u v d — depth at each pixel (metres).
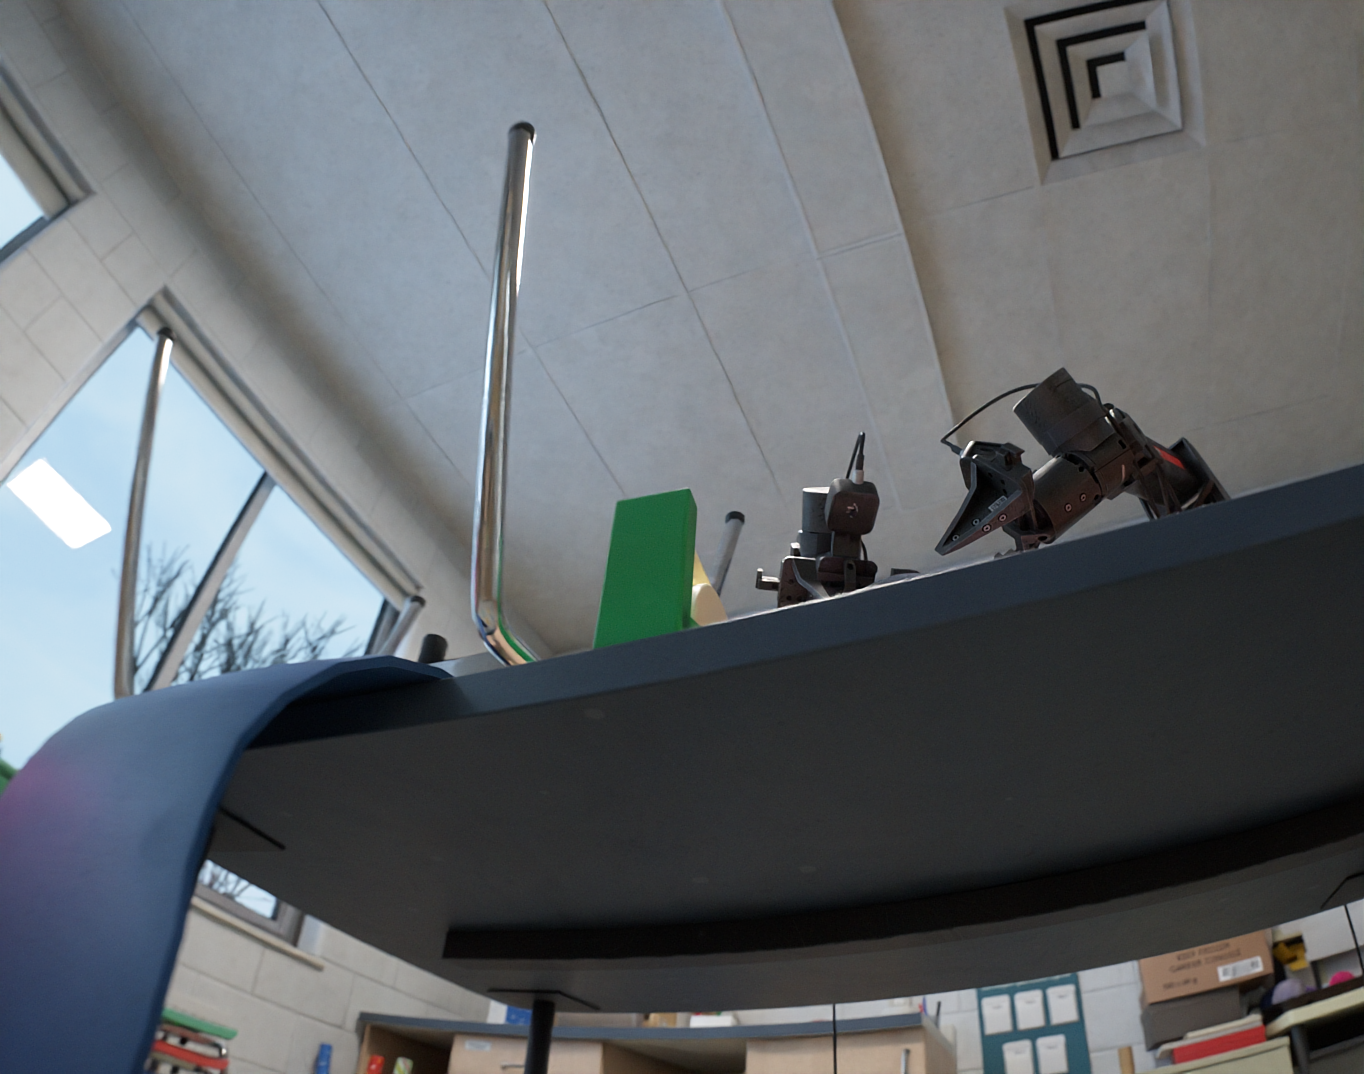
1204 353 2.617
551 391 2.952
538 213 2.433
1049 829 0.483
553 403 2.992
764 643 0.361
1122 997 2.071
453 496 3.373
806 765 0.422
